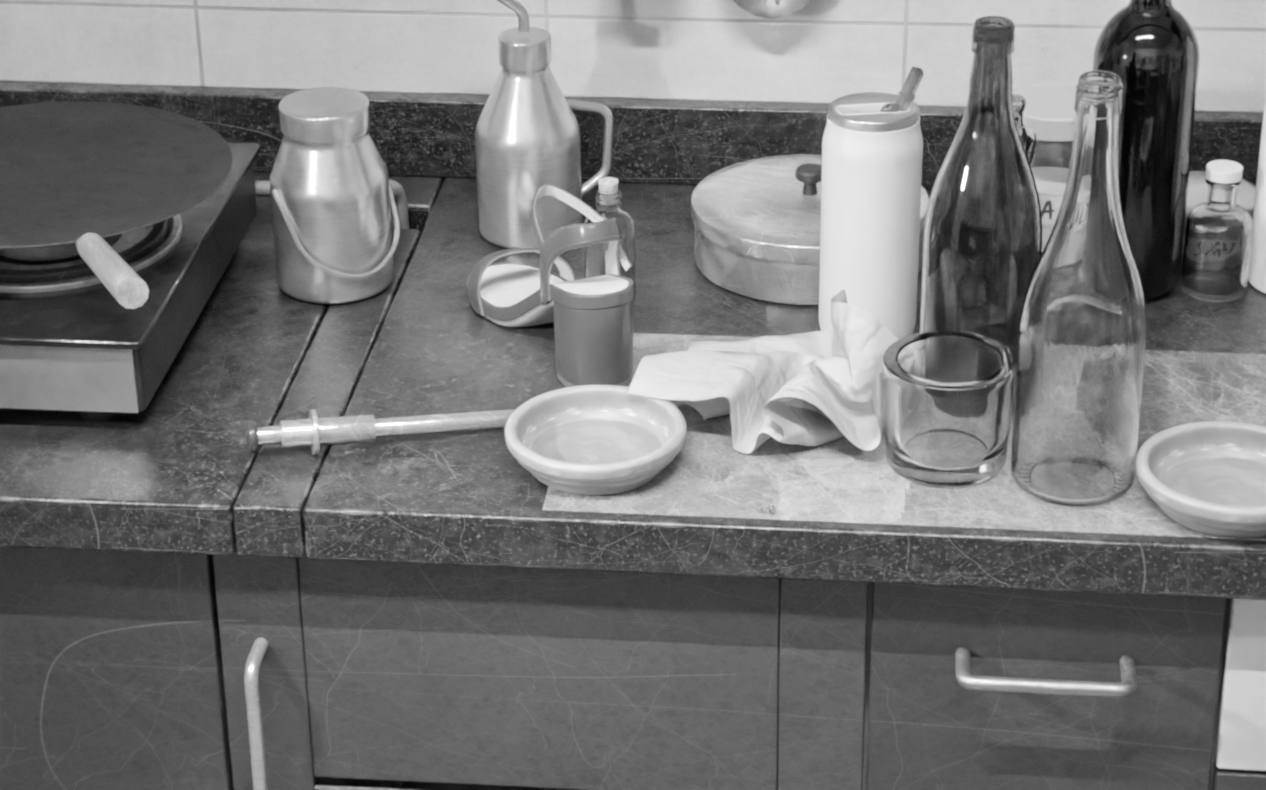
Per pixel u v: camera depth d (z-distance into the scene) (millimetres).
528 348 2053
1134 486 1850
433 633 1914
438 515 1831
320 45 2331
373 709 1948
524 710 1935
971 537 1796
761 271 2109
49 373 1920
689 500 1840
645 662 1906
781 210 2139
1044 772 1912
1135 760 1899
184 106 2348
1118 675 1870
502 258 2201
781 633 1884
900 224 1995
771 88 2306
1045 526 1803
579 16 2295
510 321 2068
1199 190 2168
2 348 1915
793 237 2097
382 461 1897
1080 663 1869
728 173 2211
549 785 1961
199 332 2085
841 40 2281
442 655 1921
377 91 2346
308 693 1948
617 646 1903
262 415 1961
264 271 2184
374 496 1852
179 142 2096
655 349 2047
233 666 1943
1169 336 2056
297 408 1970
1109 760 1902
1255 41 2245
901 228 1997
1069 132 2134
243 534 1852
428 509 1835
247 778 1986
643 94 2320
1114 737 1893
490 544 1836
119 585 1923
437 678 1930
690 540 1818
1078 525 1804
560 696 1926
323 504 1844
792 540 1810
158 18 2336
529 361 2033
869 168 1971
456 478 1873
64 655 1954
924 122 2284
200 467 1893
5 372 1923
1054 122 2131
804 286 2104
